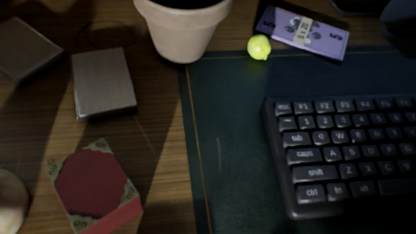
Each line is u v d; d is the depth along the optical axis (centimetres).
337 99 37.9
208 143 34.8
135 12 46.6
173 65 41.1
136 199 26.5
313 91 40.8
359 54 45.9
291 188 31.2
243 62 42.7
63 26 43.4
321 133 34.3
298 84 41.3
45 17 44.1
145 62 41.0
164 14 32.3
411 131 35.7
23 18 43.5
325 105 36.4
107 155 28.2
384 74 44.0
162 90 38.6
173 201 30.7
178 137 34.9
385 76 43.8
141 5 33.3
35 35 40.2
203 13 32.5
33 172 31.0
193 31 35.1
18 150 32.2
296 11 50.6
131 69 40.0
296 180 31.0
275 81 41.2
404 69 45.0
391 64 45.3
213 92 39.1
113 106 35.1
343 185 31.3
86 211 25.2
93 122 35.0
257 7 50.2
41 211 29.0
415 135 35.4
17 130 33.5
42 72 38.4
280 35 45.8
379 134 35.0
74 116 35.2
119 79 37.4
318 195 30.4
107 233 28.0
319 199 30.3
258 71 42.0
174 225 29.4
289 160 32.3
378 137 34.8
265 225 30.2
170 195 31.0
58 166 27.1
